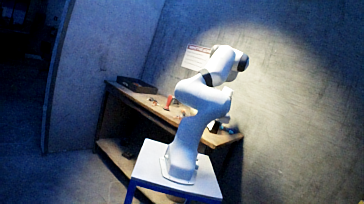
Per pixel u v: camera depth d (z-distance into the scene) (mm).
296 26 1238
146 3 1949
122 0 1730
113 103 2115
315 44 1151
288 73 1278
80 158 1818
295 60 1246
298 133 1209
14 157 1370
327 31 1092
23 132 1786
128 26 1901
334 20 1054
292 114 1247
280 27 1317
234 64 925
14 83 2998
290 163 1224
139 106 1509
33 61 5314
